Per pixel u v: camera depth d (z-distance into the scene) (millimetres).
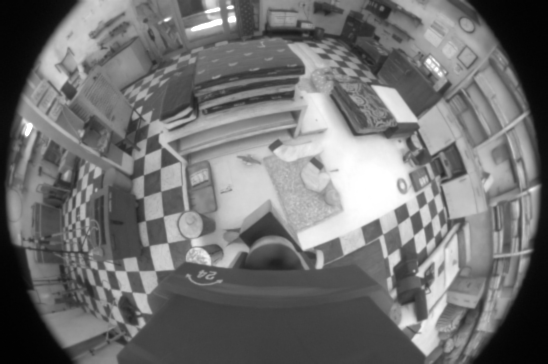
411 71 1249
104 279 859
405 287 268
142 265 1018
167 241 1118
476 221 850
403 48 1327
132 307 823
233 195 545
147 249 1073
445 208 1340
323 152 612
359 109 540
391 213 1288
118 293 851
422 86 1202
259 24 1940
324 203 548
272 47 331
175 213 1195
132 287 921
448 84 816
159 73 1791
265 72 322
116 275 921
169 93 347
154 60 1813
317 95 711
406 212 1297
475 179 748
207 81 284
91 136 642
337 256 1163
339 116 677
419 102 1388
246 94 360
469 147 766
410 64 1179
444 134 1140
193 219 373
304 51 1287
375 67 1858
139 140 1388
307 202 547
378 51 1597
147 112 1514
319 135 635
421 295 203
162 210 1192
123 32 786
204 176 554
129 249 870
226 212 527
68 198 1044
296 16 1658
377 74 1950
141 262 1025
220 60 306
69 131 372
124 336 621
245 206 536
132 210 1066
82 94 388
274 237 112
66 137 360
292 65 304
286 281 56
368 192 574
